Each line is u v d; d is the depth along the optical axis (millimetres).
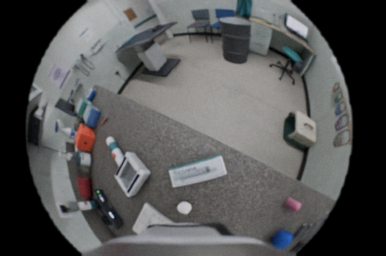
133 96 1706
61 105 362
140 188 222
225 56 1326
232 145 1035
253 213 139
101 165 288
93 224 149
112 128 316
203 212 171
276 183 144
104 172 274
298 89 903
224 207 164
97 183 274
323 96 352
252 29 841
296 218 76
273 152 872
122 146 276
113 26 788
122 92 1896
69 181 224
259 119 1020
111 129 316
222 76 1314
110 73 1433
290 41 637
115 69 1485
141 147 254
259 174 165
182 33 2017
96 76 1186
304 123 579
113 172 261
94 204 185
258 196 150
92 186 281
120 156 238
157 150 239
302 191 104
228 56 1267
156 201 202
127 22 943
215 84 1302
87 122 319
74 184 239
